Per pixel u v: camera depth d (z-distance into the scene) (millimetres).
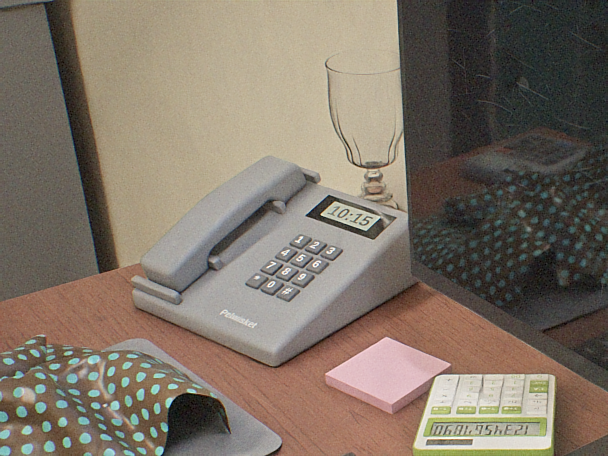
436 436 881
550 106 742
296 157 1506
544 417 908
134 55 1854
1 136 2024
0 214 2071
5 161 2043
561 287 792
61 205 2130
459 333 1080
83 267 2199
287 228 1142
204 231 1100
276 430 947
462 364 1033
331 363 1035
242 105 1590
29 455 865
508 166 795
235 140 1644
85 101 2116
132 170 2030
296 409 973
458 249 873
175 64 1733
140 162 1985
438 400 940
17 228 2098
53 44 2158
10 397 876
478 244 851
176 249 1092
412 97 856
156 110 1852
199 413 961
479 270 860
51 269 2163
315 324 1049
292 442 933
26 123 2040
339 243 1111
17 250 2113
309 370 1025
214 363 1035
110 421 897
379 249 1097
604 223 738
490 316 869
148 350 1047
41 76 2026
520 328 845
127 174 2057
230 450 917
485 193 825
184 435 935
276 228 1145
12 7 1960
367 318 1104
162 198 1953
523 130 770
